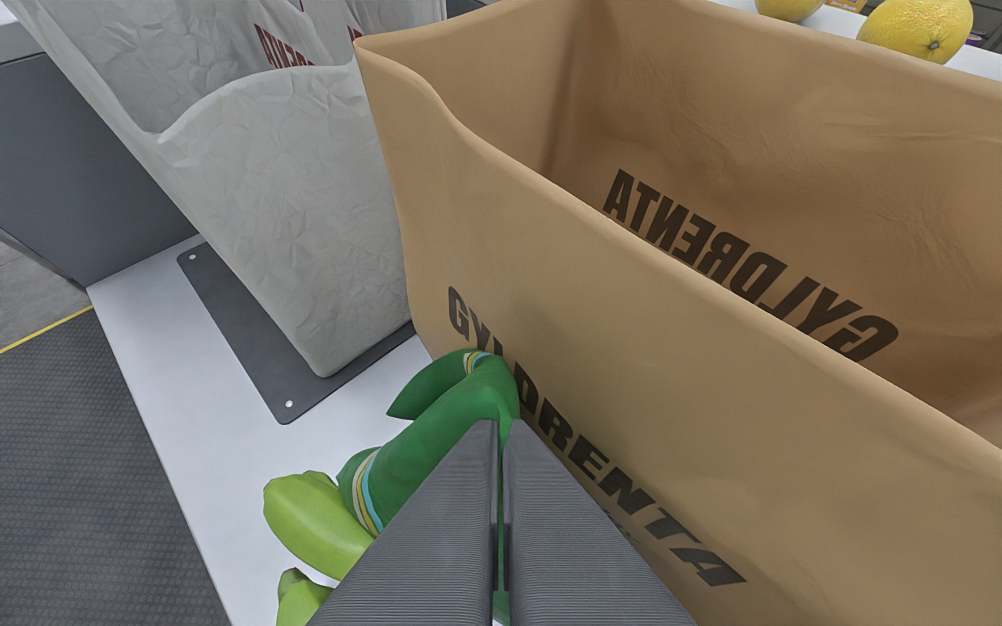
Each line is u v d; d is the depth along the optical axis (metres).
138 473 0.931
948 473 0.082
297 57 0.386
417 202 0.218
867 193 0.198
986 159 0.164
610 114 0.281
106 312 0.525
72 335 1.142
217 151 0.264
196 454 0.422
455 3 0.503
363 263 0.411
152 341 0.500
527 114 0.257
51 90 0.419
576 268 0.126
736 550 0.146
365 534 0.257
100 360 1.097
